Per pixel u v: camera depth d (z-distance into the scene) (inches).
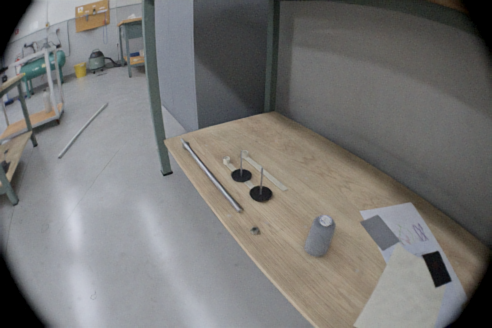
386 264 19.55
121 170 44.84
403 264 19.03
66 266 24.04
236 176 31.79
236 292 25.04
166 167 43.33
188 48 43.83
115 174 43.60
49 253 24.94
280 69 50.80
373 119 35.35
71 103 86.25
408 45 25.45
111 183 41.12
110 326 18.53
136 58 130.09
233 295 24.66
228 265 28.40
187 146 36.92
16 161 35.98
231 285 25.86
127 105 77.79
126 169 45.21
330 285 18.41
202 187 30.13
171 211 36.20
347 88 37.93
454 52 19.48
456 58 19.56
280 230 24.40
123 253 28.28
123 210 35.44
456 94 21.42
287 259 21.22
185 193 40.02
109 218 33.54
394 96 30.64
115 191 39.27
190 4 37.79
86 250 27.38
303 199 28.51
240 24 44.42
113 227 32.07
